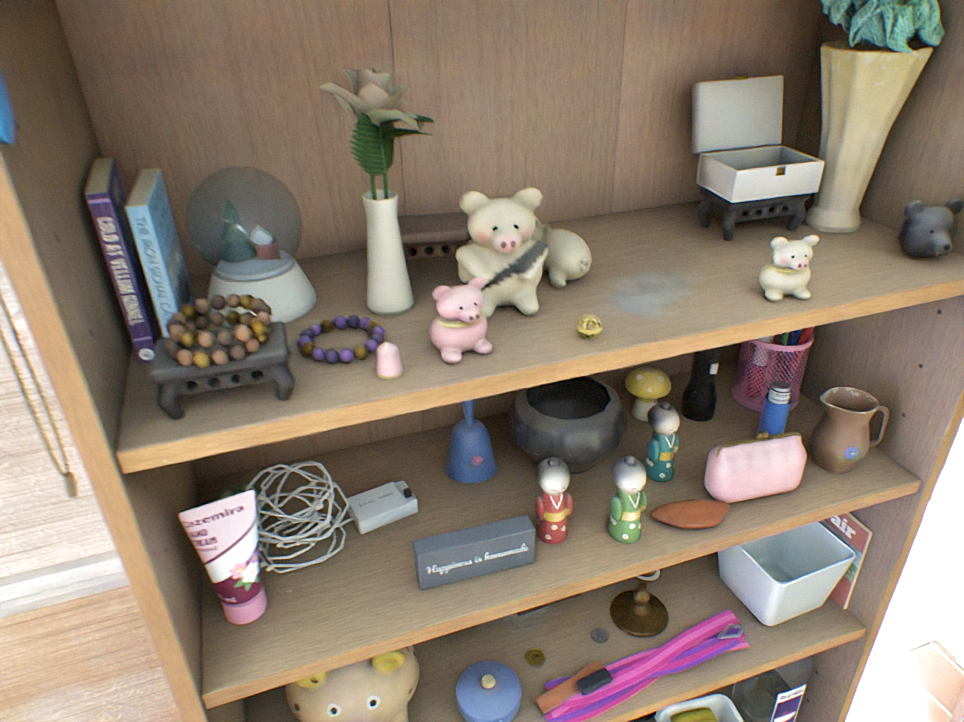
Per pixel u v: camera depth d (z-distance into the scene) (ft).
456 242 2.208
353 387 1.694
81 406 1.402
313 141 2.239
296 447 2.761
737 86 2.445
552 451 2.515
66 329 1.327
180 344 1.549
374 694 2.458
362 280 2.236
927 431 2.532
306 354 1.810
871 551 2.892
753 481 2.429
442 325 1.755
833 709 3.309
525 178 2.540
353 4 2.094
